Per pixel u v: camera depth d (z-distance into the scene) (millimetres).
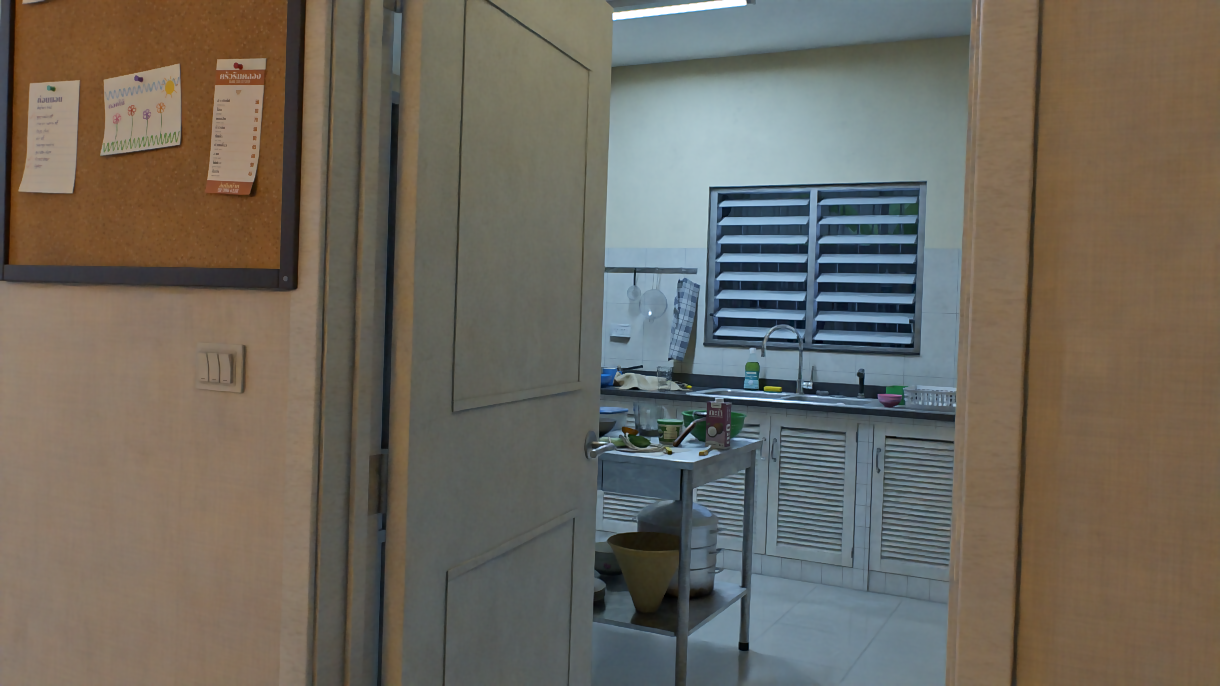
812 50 5352
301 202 1392
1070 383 962
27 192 1669
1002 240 978
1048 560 970
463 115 1605
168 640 1529
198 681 1499
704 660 3631
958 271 5011
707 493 4991
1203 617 911
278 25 1414
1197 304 914
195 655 1503
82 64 1607
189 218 1494
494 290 1744
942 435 4479
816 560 4736
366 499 1456
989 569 982
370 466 1478
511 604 1861
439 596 1596
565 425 2087
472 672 1718
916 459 4539
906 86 5129
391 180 2000
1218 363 907
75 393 1630
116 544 1584
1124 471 941
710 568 3632
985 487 984
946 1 4480
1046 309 972
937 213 5058
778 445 4822
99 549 1602
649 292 5783
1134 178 938
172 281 1496
